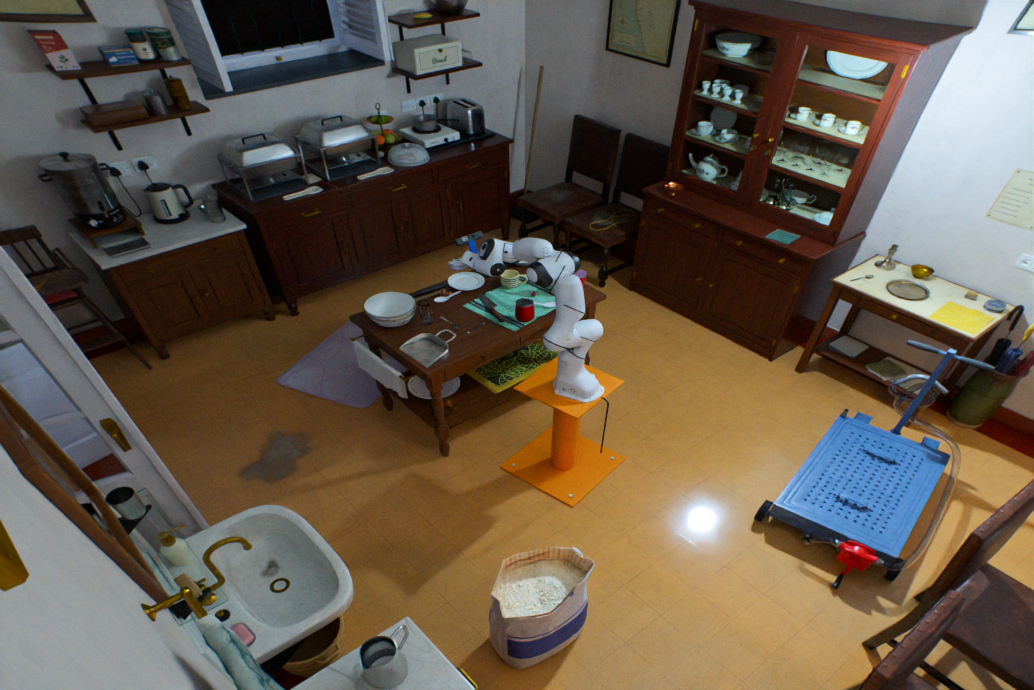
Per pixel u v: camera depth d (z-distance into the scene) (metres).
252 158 3.758
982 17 2.919
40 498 1.151
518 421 3.747
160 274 3.757
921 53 2.838
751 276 3.903
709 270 4.104
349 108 4.314
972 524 3.251
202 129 3.855
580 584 2.393
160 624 1.391
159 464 2.385
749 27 3.287
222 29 8.755
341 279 4.495
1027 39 2.862
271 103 3.998
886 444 3.410
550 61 4.728
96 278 4.017
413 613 2.875
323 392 3.890
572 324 2.683
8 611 0.631
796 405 3.865
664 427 3.722
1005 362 3.356
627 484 3.413
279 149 3.824
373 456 3.542
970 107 3.084
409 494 3.354
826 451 3.370
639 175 4.515
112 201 3.573
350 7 4.037
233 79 3.945
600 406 3.844
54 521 1.119
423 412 3.470
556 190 4.930
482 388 3.614
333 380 3.970
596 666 2.711
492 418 3.763
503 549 3.116
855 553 2.894
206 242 3.803
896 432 3.474
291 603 2.206
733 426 3.733
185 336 4.295
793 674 2.694
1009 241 3.259
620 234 4.482
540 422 3.742
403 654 1.888
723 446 3.619
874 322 4.021
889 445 3.405
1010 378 3.399
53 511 1.175
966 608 2.444
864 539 2.972
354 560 3.068
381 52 4.054
